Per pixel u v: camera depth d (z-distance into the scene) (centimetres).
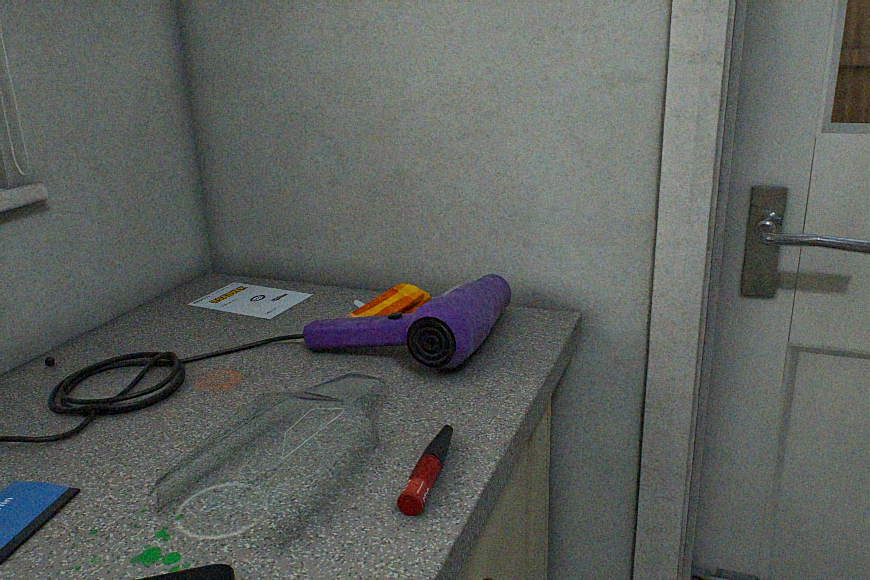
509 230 108.3
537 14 97.5
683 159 95.5
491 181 106.9
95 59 102.5
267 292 117.7
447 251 112.9
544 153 102.9
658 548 114.8
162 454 75.3
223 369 92.8
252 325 105.6
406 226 114.0
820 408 109.3
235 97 117.4
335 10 107.0
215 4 113.5
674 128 94.7
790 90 96.8
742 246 105.0
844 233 99.9
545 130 101.9
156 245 116.8
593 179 101.7
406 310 103.6
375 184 113.6
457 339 85.6
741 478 116.0
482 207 108.6
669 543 114.1
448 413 81.1
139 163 111.8
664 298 102.1
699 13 89.6
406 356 94.7
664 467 110.1
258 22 111.9
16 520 65.3
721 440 115.2
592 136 99.9
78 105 100.6
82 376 91.0
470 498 67.0
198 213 125.2
